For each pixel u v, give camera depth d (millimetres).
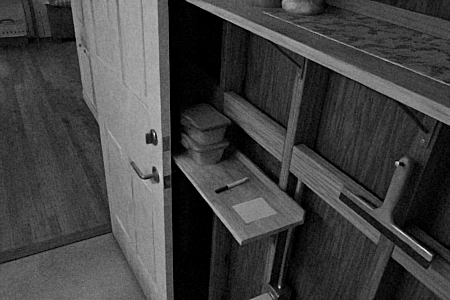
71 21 5940
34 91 4437
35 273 2266
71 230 2583
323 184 1069
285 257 1363
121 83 1606
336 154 1129
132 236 2092
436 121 735
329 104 1111
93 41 1846
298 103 1088
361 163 1052
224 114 1497
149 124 1417
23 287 2179
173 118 2251
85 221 2664
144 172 1615
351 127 1056
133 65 1432
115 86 1695
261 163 1504
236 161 1426
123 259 2396
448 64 549
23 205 2766
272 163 1437
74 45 5964
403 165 781
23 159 3258
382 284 974
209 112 1389
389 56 566
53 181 3025
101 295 2165
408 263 870
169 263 1672
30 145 3452
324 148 1169
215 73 1679
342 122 1081
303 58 1024
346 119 1066
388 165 974
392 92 478
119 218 2333
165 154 1384
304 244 1367
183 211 2221
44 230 2568
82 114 4019
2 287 2170
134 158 1698
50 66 5143
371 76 500
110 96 1809
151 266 1898
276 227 1135
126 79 1570
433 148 763
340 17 776
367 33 676
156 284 1924
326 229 1242
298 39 622
